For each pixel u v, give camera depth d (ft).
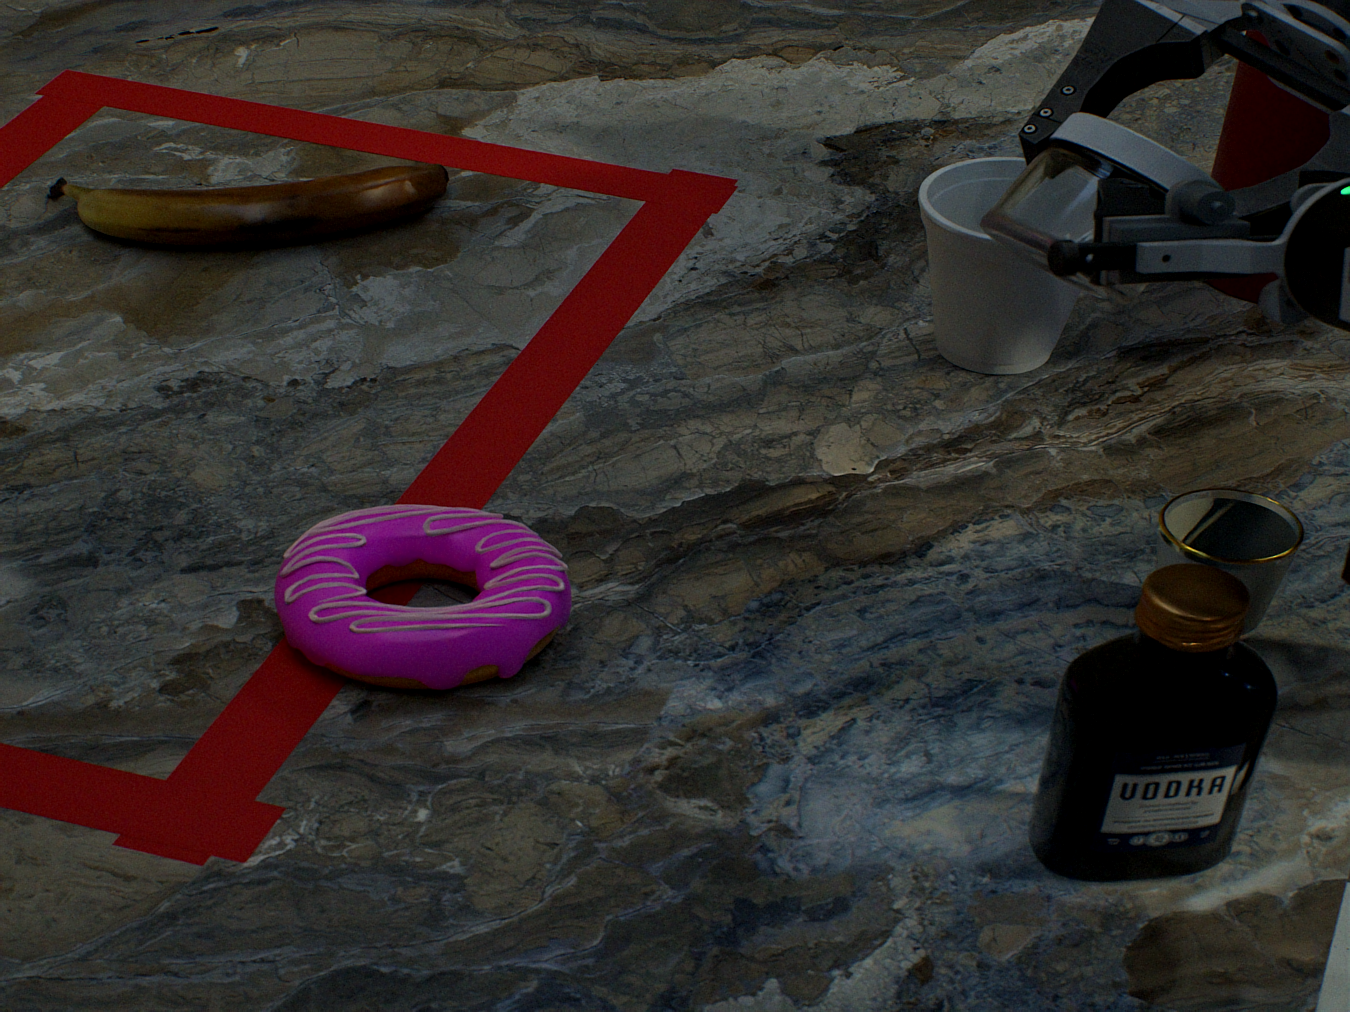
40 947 2.793
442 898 2.876
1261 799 3.062
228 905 2.855
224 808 2.978
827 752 3.099
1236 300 3.983
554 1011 2.747
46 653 3.191
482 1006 2.749
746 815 3.004
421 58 4.539
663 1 4.765
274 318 3.834
